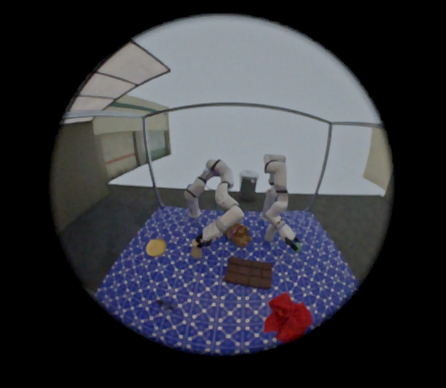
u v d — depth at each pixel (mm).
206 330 221
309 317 181
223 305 351
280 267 526
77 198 1579
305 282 387
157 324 202
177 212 1065
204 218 998
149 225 860
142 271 466
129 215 2113
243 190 2724
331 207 2272
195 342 155
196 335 191
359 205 2067
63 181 1084
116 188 3463
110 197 2783
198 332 208
